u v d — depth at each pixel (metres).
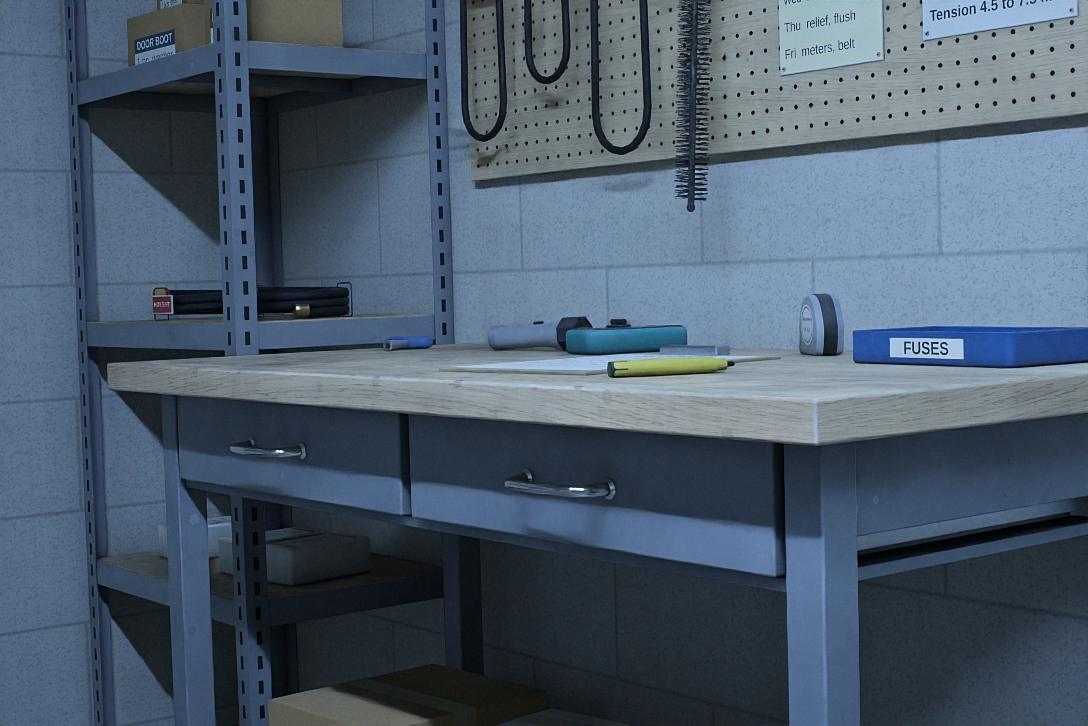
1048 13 1.817
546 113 2.516
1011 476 1.558
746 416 1.365
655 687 2.417
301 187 3.131
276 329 2.559
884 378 1.522
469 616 2.642
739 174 2.230
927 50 1.952
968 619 1.971
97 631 2.984
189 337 2.640
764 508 1.433
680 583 2.364
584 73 2.442
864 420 1.342
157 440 3.106
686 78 2.167
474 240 2.708
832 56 2.064
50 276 2.972
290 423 2.066
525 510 1.699
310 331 2.596
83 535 3.020
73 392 3.003
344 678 3.102
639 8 2.341
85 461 2.985
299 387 1.932
